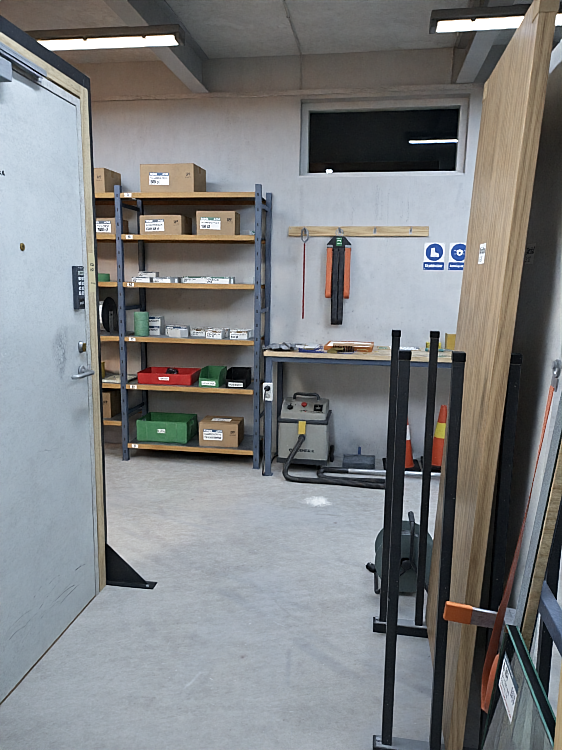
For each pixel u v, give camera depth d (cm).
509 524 177.4
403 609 256.4
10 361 194.0
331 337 459.2
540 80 140.1
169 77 446.9
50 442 220.3
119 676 211.5
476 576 161.9
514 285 148.2
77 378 227.7
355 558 301.9
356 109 441.2
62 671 213.9
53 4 358.0
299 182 444.2
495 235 164.1
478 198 198.4
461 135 430.6
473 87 413.1
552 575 160.8
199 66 436.2
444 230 433.4
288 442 429.4
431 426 223.4
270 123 440.7
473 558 161.2
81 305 234.6
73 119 227.9
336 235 439.6
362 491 396.4
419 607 235.8
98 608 253.9
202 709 196.1
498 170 168.3
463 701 168.4
